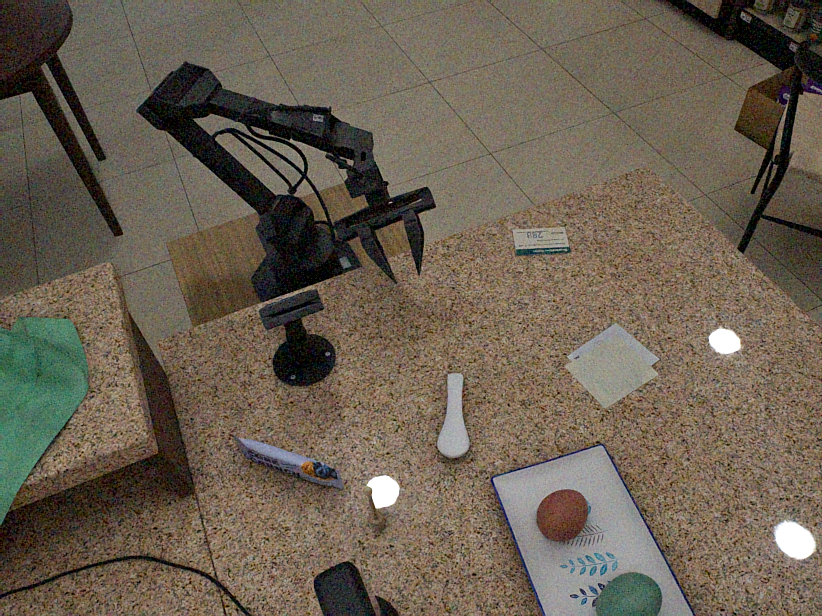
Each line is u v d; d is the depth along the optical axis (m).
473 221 2.561
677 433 0.961
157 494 0.947
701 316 1.090
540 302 1.127
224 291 1.308
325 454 0.972
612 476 0.912
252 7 3.746
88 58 3.500
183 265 1.359
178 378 1.071
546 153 2.792
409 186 2.709
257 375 1.066
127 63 3.444
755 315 1.085
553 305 1.122
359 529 0.899
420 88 3.145
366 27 3.532
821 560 0.839
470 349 1.075
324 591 0.714
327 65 3.317
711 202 2.554
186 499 0.940
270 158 2.875
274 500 0.932
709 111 2.912
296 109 0.969
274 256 1.244
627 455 0.944
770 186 2.071
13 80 1.998
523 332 1.090
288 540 0.895
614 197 1.279
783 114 2.163
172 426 0.968
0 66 2.021
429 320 1.117
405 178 2.742
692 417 0.976
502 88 3.108
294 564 0.874
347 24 3.564
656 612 0.768
